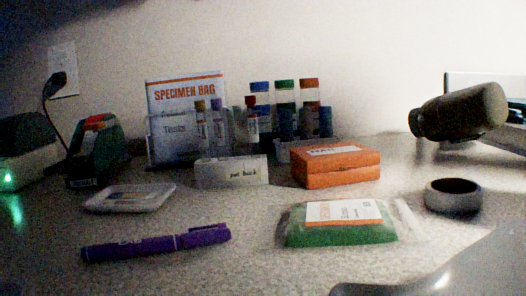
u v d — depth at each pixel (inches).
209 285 8.28
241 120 27.19
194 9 25.08
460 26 26.42
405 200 12.78
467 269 5.90
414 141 23.84
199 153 21.89
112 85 25.89
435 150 20.46
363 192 14.32
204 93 21.19
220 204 14.44
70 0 23.93
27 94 25.35
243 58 26.17
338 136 20.78
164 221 12.85
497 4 26.03
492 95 17.76
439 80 27.41
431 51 26.82
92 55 25.21
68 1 23.93
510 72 27.62
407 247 9.12
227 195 15.58
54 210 14.42
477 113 17.56
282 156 20.46
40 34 24.30
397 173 16.48
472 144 21.08
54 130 22.91
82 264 9.27
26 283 5.94
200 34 25.55
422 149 21.09
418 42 26.60
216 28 25.53
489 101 17.32
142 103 26.39
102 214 13.82
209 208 14.04
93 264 9.31
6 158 17.24
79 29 24.61
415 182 14.77
